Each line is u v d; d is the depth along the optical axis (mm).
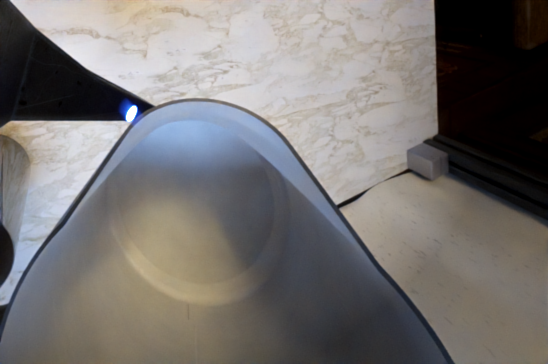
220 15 388
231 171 125
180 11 372
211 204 125
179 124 133
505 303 341
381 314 60
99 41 348
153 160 132
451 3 1514
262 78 418
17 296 54
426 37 500
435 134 535
